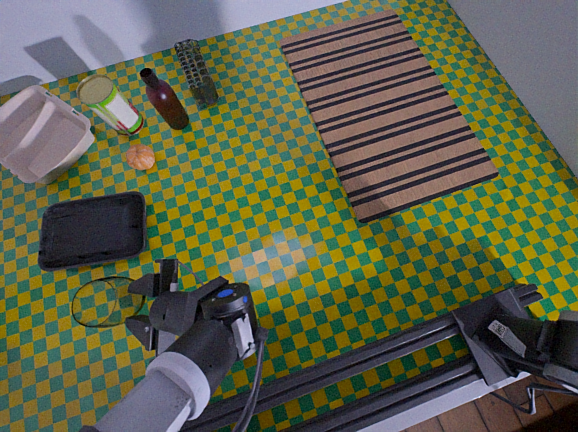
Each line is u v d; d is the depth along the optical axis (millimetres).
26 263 484
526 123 554
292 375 414
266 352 435
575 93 474
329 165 532
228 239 491
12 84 580
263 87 591
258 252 483
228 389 420
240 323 243
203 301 257
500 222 493
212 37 636
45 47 535
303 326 446
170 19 567
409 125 552
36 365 434
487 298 420
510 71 570
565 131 509
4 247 493
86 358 436
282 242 488
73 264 457
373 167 525
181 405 168
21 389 424
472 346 400
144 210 478
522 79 553
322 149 543
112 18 528
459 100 573
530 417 1126
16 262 485
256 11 614
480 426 1120
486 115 561
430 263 473
